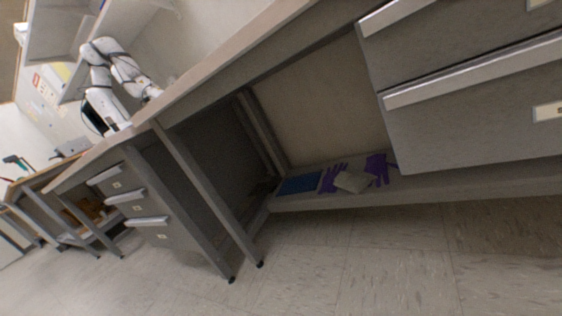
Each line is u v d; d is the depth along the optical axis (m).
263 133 1.243
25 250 4.042
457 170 0.640
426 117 0.350
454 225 0.684
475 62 0.285
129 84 1.048
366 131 0.977
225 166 1.055
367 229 0.830
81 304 1.368
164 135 0.694
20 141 2.712
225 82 0.491
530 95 0.284
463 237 0.640
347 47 0.835
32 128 2.816
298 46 0.382
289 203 0.940
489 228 0.628
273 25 0.346
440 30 0.289
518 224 0.601
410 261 0.651
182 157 0.723
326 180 0.932
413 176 0.705
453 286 0.548
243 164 1.156
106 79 1.129
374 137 0.976
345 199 0.792
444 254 0.623
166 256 1.395
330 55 0.876
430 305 0.536
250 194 1.601
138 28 1.168
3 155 2.583
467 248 0.609
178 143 0.721
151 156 0.787
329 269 0.756
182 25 1.097
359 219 0.894
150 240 1.081
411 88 0.316
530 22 0.252
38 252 3.594
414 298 0.564
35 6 1.108
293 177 1.084
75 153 1.965
